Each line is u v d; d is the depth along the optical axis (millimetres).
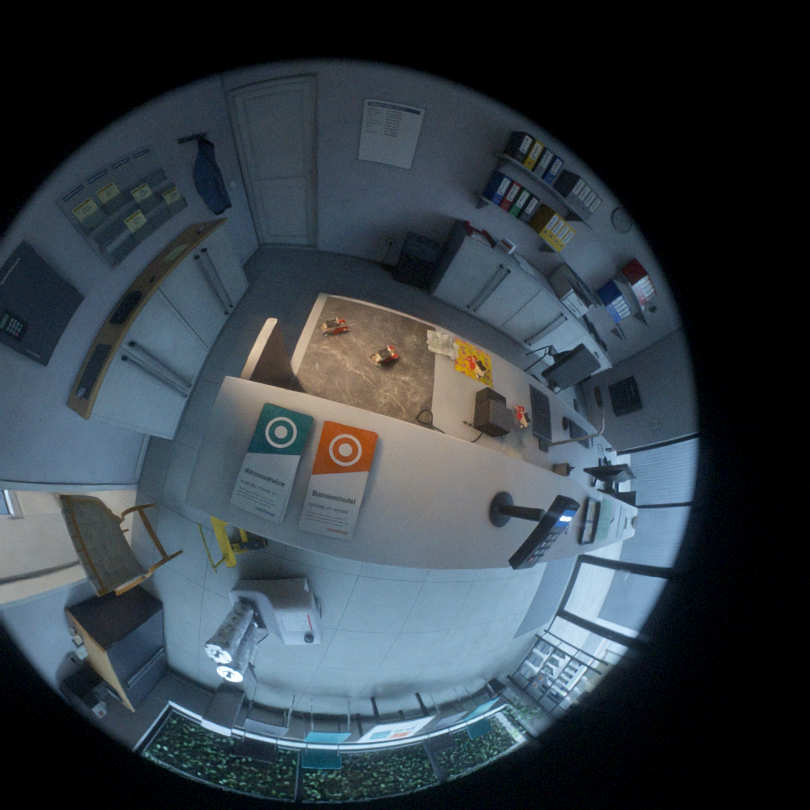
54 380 477
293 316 1716
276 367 579
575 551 297
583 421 781
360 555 335
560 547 310
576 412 792
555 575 1126
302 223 1664
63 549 616
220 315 1514
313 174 979
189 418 1508
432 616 1172
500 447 733
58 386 515
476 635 1064
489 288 1314
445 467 370
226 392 396
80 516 508
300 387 768
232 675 490
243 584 1161
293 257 1933
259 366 461
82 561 368
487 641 1018
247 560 1291
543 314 1156
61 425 580
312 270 1871
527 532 332
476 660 948
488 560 323
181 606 1147
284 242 1976
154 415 1138
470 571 1258
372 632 1155
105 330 693
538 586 1130
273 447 363
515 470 367
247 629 867
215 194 821
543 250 713
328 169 875
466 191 683
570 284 693
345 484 352
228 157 615
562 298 841
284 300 1762
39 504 755
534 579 1164
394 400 764
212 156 462
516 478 363
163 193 463
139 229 523
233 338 1665
